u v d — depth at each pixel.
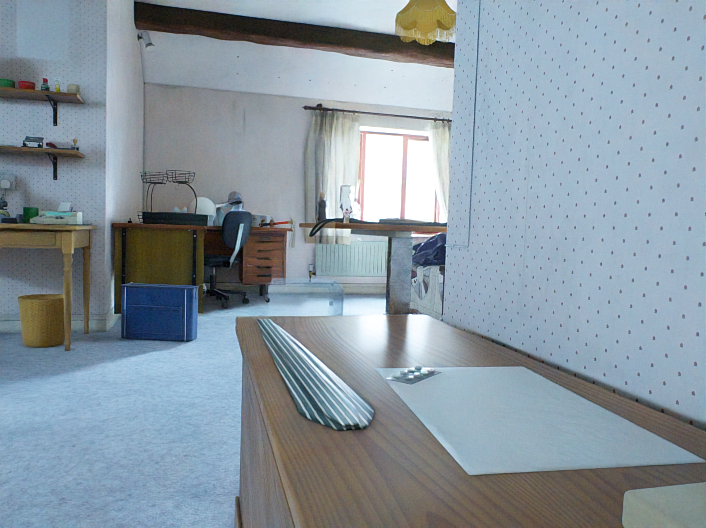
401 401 0.710
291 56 5.629
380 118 6.306
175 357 3.081
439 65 5.785
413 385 0.784
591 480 0.499
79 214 3.345
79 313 3.677
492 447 0.567
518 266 1.151
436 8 3.358
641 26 0.834
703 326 0.722
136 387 2.499
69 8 3.539
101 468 1.672
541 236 1.074
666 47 0.788
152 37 5.260
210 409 2.237
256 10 4.949
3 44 3.459
